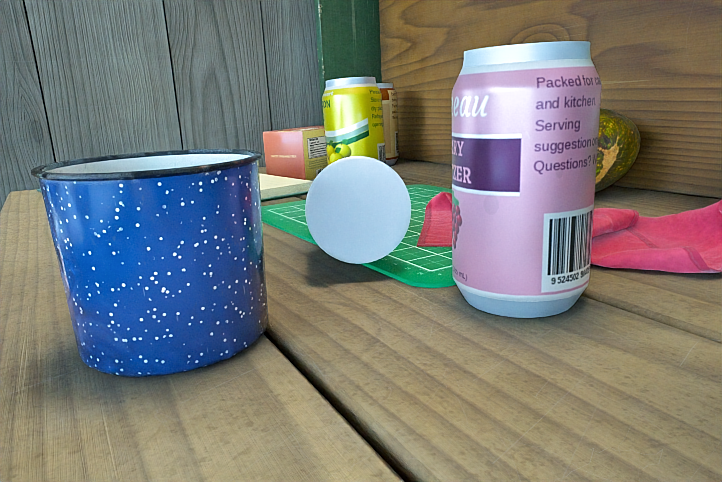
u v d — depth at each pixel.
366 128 0.599
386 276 0.335
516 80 0.234
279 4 0.945
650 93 0.541
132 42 0.855
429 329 0.257
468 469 0.161
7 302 0.323
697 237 0.363
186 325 0.219
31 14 0.791
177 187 0.205
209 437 0.182
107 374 0.229
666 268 0.313
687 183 0.523
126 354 0.219
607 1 0.566
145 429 0.189
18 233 0.506
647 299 0.281
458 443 0.173
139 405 0.204
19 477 0.169
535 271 0.251
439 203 0.500
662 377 0.206
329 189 0.318
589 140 0.244
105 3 0.829
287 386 0.212
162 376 0.225
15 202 0.680
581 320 0.259
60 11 0.805
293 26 0.964
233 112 0.945
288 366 0.228
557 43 0.232
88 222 0.205
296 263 0.371
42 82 0.812
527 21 0.660
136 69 0.864
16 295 0.335
